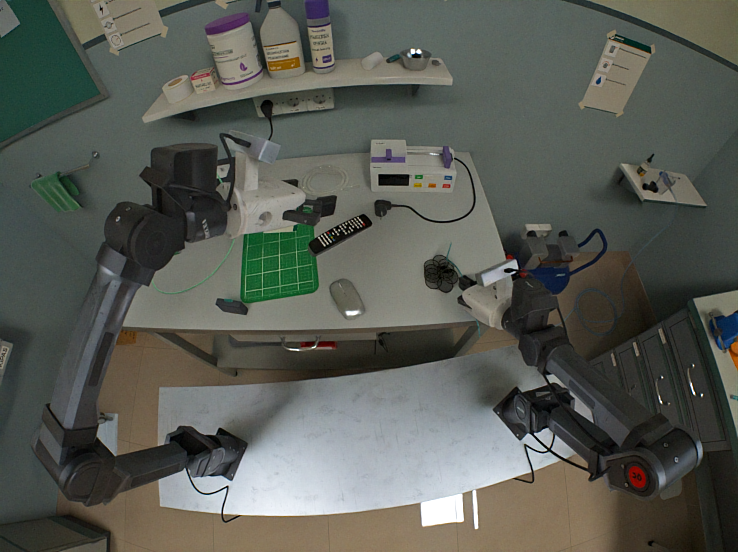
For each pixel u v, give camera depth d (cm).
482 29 66.8
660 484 17.7
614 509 101.9
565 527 101.8
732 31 45.8
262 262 82.6
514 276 138.7
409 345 132.3
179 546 97.3
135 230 22.7
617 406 27.8
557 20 60.8
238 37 56.7
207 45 65.1
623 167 105.8
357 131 98.8
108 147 87.0
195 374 147.0
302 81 68.2
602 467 27.8
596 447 30.0
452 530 107.8
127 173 100.2
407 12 63.5
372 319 74.2
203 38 63.0
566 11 57.9
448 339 133.2
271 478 53.1
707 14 44.8
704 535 75.6
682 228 122.7
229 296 77.6
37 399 98.6
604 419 29.0
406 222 89.2
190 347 106.9
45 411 18.2
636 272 164.7
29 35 42.1
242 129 93.2
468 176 99.4
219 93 68.6
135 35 56.0
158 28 56.5
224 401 61.4
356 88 84.4
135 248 22.7
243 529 106.6
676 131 86.8
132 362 148.1
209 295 77.8
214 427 58.1
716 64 57.1
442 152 92.7
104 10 46.6
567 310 163.3
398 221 89.4
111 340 22.8
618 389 30.4
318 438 58.0
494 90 84.4
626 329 154.5
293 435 58.2
